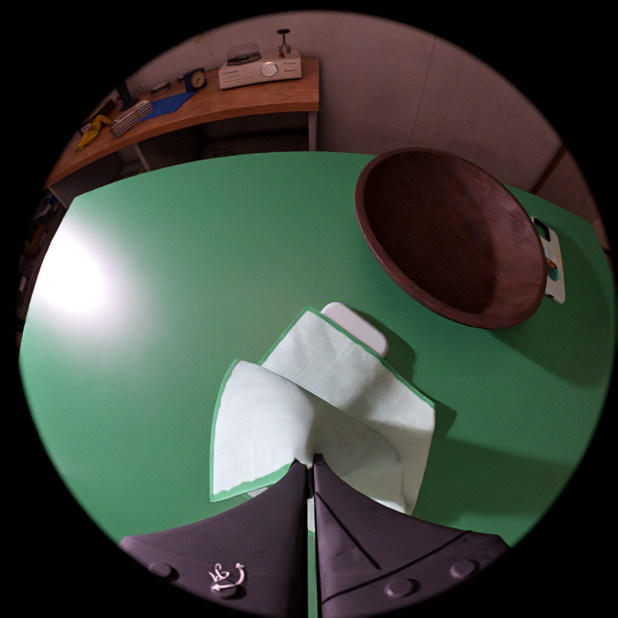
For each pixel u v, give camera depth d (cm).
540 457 21.7
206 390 25.8
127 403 24.8
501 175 115.0
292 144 101.9
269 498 5.9
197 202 34.6
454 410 24.8
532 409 24.1
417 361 26.7
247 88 56.0
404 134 104.6
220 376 26.3
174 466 22.7
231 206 34.0
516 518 19.0
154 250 31.8
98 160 83.7
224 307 28.9
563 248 32.9
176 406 25.1
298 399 14.1
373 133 106.5
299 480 7.2
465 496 21.3
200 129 97.2
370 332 26.7
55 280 31.0
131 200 35.9
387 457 19.1
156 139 66.2
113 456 22.4
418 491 21.7
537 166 98.5
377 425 24.4
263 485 8.9
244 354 27.1
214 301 29.1
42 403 23.5
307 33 57.4
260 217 33.1
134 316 28.6
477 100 75.1
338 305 27.6
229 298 29.2
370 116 97.1
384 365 25.7
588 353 26.1
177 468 22.7
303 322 27.1
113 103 64.8
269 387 15.6
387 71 72.7
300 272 30.2
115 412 24.3
